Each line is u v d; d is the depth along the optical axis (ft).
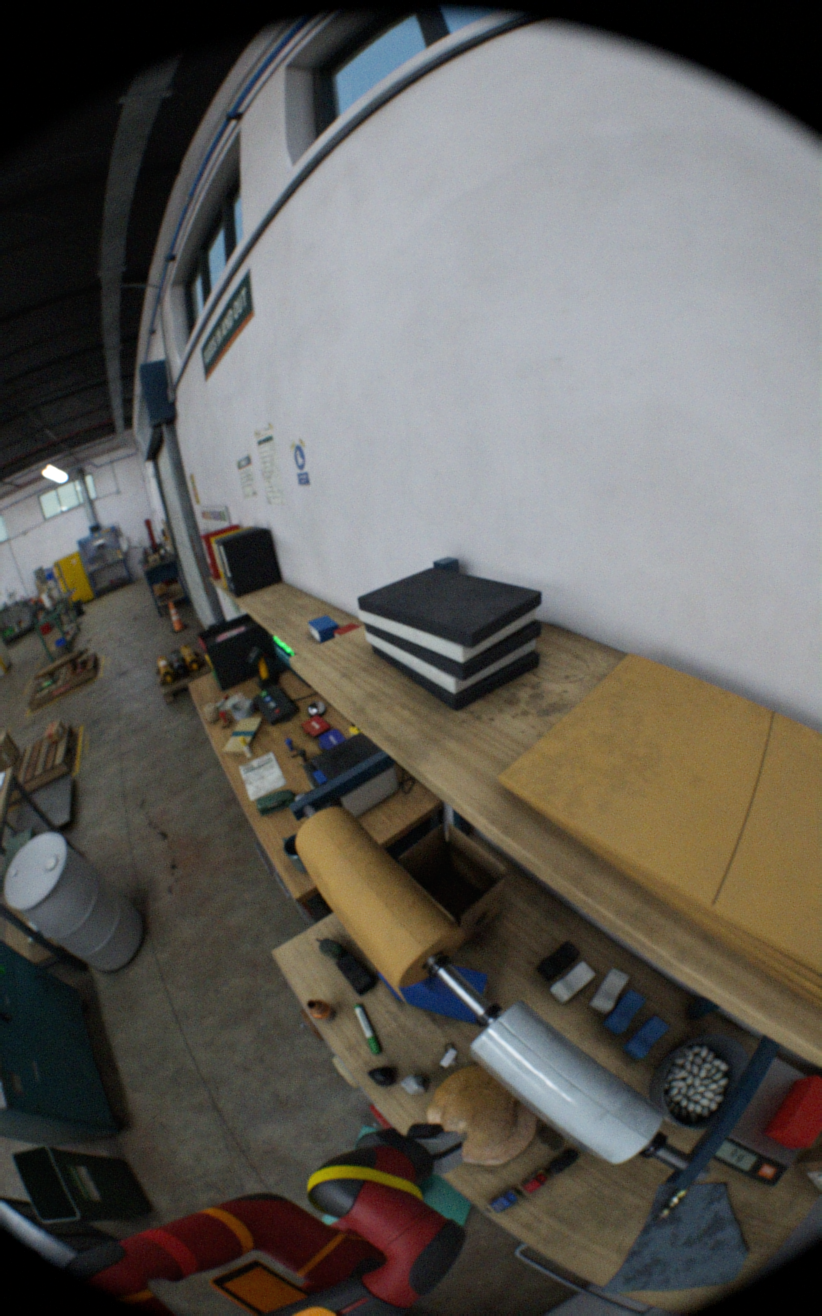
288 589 4.952
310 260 1.920
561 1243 0.667
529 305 1.211
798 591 0.989
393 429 2.291
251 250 2.324
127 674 14.468
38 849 4.195
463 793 1.170
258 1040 4.063
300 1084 3.544
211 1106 3.043
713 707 1.188
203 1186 1.861
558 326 1.189
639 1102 0.781
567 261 0.955
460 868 3.320
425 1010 2.442
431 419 2.012
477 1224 1.714
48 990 3.191
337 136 0.871
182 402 6.677
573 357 1.234
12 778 5.394
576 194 0.687
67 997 3.516
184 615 19.731
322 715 5.548
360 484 2.862
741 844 0.748
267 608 4.444
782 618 1.080
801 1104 0.762
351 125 0.763
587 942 2.730
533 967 2.638
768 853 0.703
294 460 3.547
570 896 0.880
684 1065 1.585
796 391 0.666
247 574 4.932
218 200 2.535
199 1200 1.626
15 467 18.040
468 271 1.280
